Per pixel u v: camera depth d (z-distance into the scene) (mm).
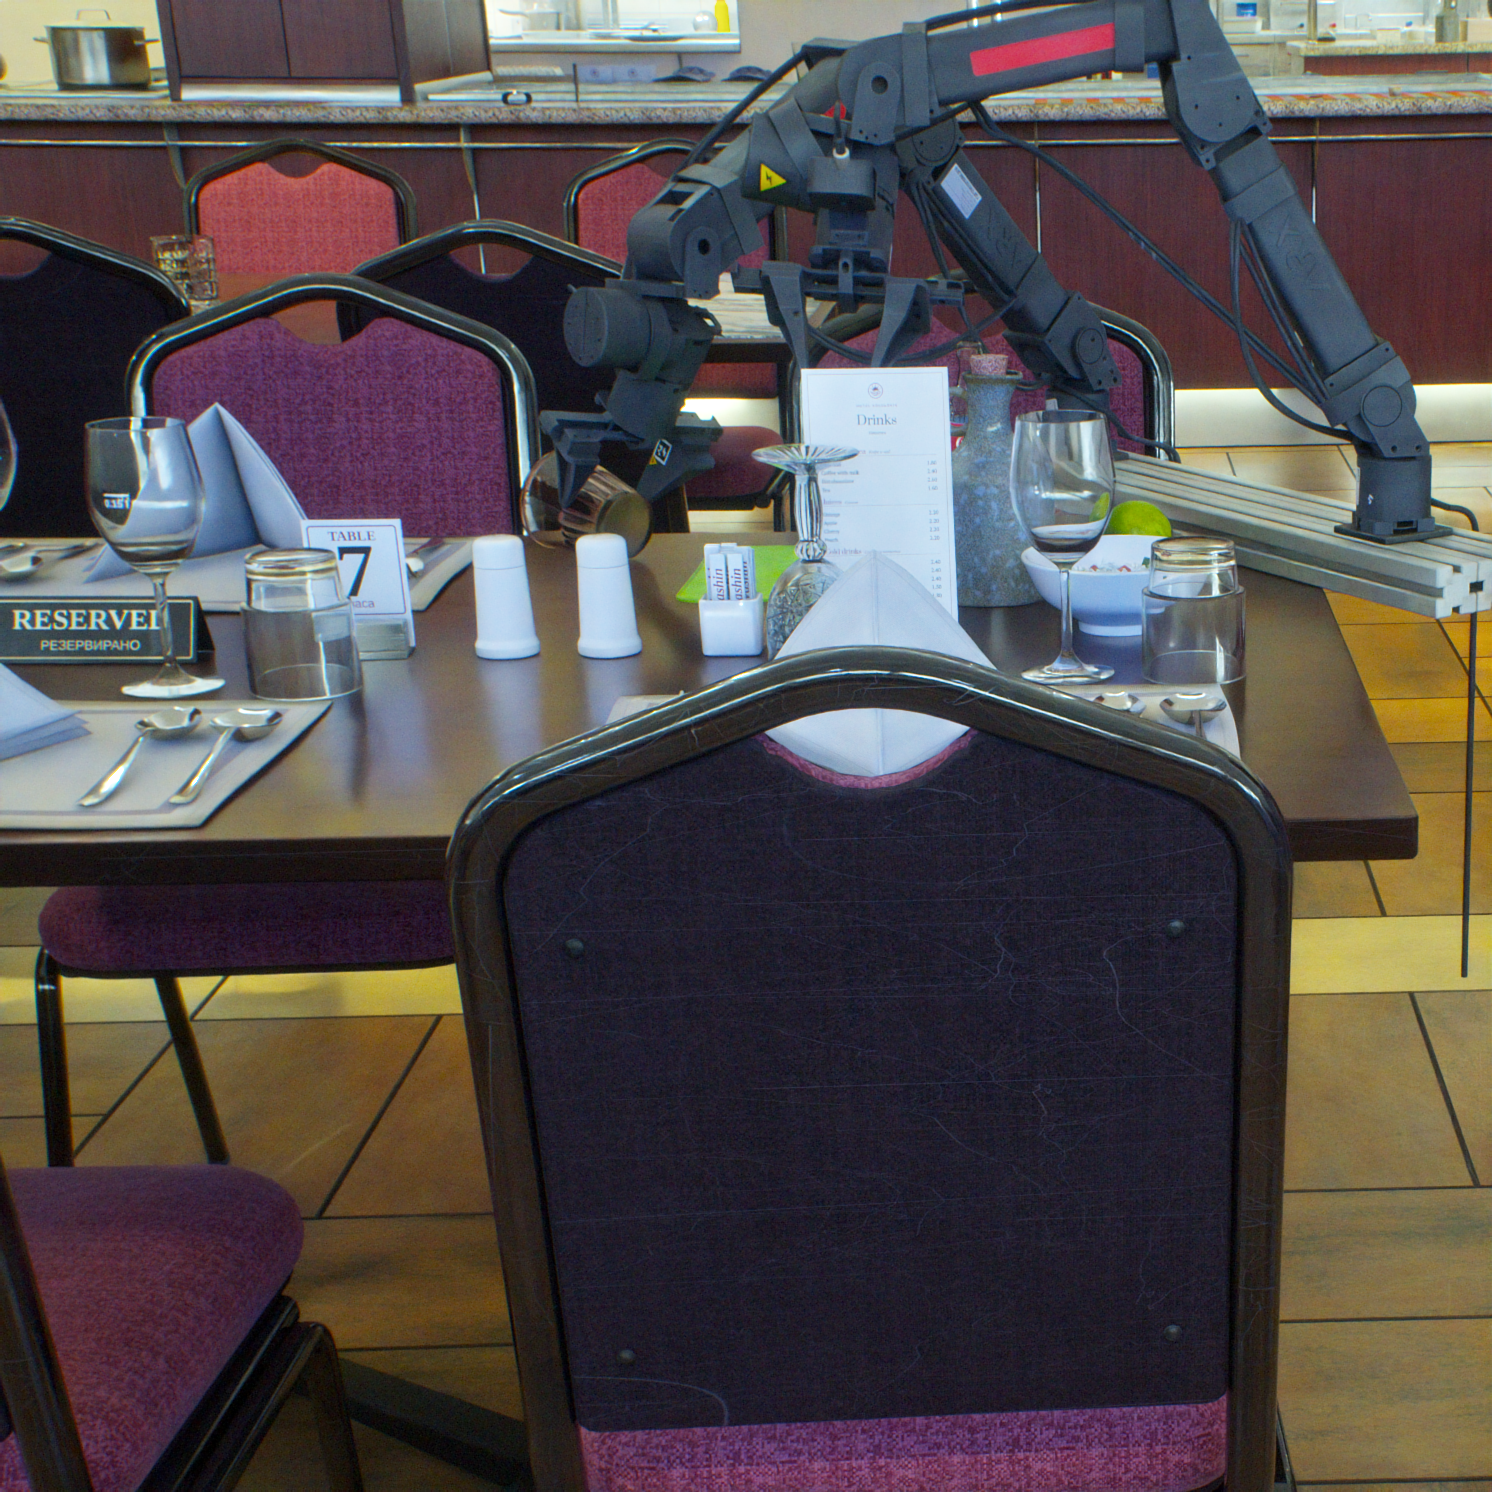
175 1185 1877
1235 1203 1435
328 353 2825
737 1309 1449
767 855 1307
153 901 2479
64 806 1723
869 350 2858
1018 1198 1423
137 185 7303
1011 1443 1580
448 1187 3040
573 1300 1438
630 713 1923
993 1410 1497
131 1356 1666
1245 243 7425
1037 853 1316
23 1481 1572
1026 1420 1585
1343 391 2225
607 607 2087
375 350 2822
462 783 1775
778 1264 1435
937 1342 1470
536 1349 1448
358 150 7288
